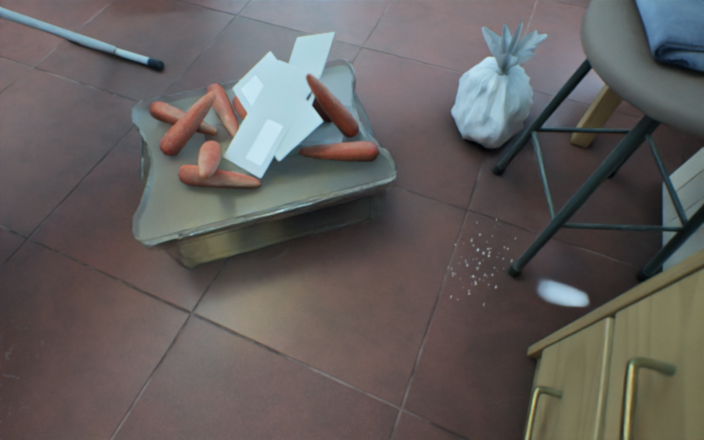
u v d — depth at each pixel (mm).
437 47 1172
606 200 889
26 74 1157
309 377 716
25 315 788
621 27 476
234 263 834
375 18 1252
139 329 768
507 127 898
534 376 703
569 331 573
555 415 521
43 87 1127
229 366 729
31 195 936
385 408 687
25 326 777
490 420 673
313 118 719
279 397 700
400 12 1264
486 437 660
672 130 987
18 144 1019
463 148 976
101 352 748
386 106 1055
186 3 1321
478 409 682
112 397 707
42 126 1049
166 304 792
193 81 1124
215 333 760
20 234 884
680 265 374
